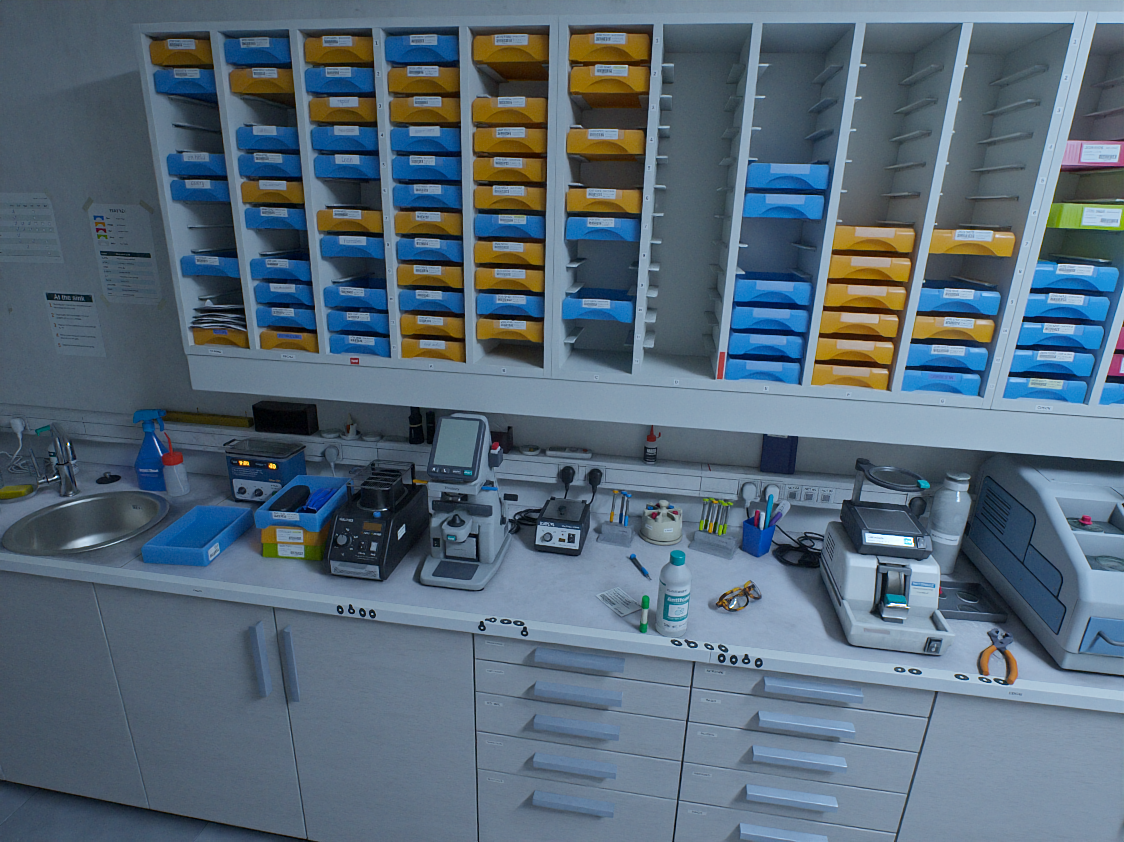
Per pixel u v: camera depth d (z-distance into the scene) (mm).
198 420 2046
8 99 1847
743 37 1368
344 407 1989
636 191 1409
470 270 1509
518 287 1529
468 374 1596
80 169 1880
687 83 1541
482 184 1534
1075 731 1298
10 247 1999
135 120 1807
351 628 1514
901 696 1336
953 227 1547
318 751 1662
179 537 1721
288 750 1679
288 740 1667
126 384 2092
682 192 1620
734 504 1871
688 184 1612
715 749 1456
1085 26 1177
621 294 1711
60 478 1928
